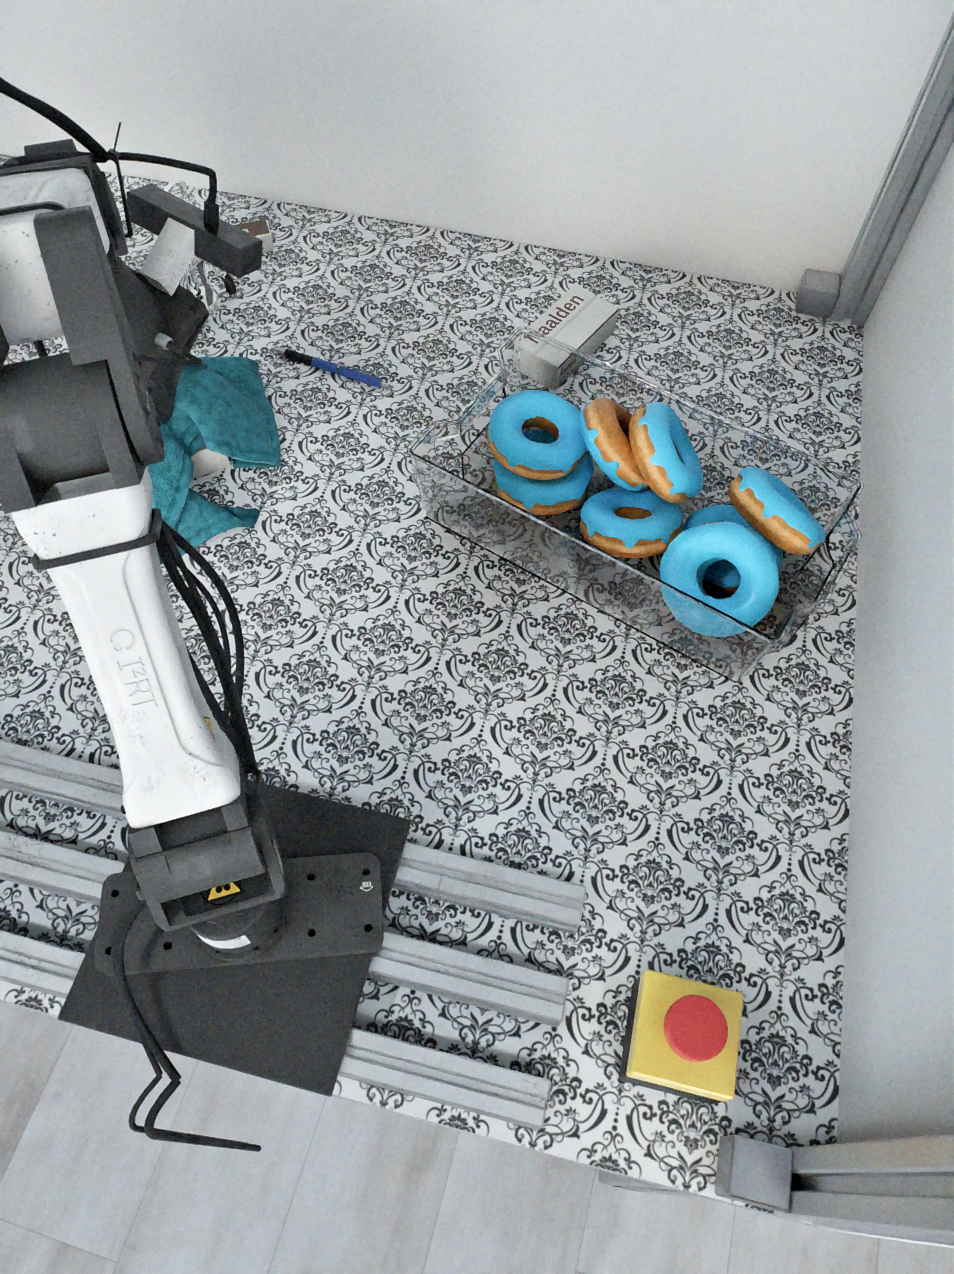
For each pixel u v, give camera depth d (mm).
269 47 983
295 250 1097
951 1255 1198
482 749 770
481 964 652
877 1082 584
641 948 689
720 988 625
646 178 1007
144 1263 1173
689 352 1023
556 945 689
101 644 486
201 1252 1181
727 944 692
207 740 526
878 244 974
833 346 1035
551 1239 1199
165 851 533
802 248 1032
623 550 818
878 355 964
